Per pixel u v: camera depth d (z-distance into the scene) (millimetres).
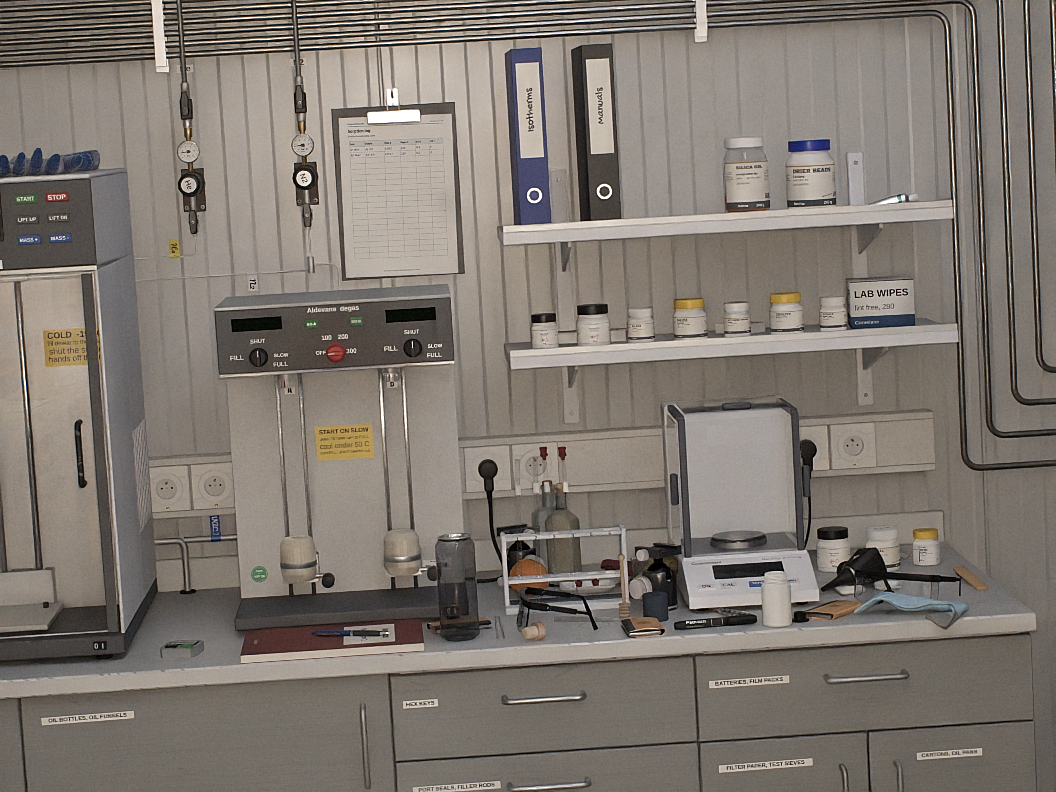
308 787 4269
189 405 4916
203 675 4212
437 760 4277
